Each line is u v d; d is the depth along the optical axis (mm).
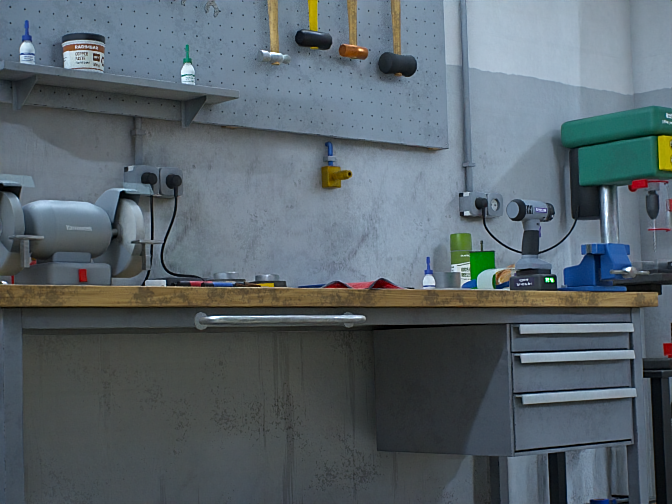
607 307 3790
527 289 3665
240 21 3717
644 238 4855
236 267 3700
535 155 4533
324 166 3910
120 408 3432
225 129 3710
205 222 3644
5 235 2761
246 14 3732
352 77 3969
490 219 4368
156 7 3542
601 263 3698
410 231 4134
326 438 3860
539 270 3654
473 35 4380
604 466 4646
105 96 3422
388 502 3994
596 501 4350
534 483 4411
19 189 2799
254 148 3770
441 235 4219
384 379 3854
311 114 3857
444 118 4205
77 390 3357
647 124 4300
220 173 3688
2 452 2585
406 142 4092
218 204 3676
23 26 3287
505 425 3519
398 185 4116
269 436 3730
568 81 4673
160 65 3536
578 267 3752
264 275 3537
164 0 3560
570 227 4623
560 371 3642
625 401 3812
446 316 3376
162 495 3493
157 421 3500
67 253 2847
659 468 4067
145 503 3459
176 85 3429
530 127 4527
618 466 4694
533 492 4404
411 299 3241
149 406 3488
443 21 4234
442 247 4218
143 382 3482
